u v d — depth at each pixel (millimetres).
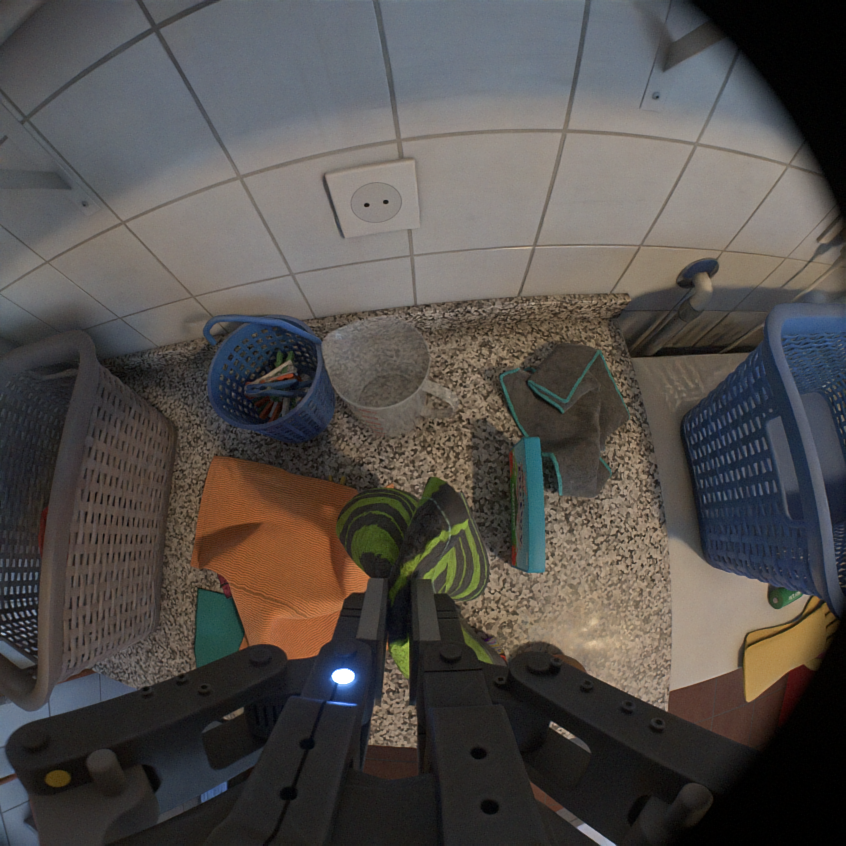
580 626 332
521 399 435
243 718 66
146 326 518
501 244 352
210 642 436
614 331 434
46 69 148
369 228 338
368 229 339
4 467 449
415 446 463
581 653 320
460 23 147
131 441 442
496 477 422
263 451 517
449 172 272
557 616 345
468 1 131
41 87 160
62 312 459
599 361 422
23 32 114
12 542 442
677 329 390
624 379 410
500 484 418
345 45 170
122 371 640
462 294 446
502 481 418
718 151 170
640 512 353
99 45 145
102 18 127
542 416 415
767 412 217
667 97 149
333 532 438
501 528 400
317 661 65
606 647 312
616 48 131
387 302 472
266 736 60
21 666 437
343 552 400
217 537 480
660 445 408
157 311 481
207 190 292
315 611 373
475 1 130
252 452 522
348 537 284
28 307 434
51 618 259
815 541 140
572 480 356
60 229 308
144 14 133
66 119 193
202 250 371
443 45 164
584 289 406
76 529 331
